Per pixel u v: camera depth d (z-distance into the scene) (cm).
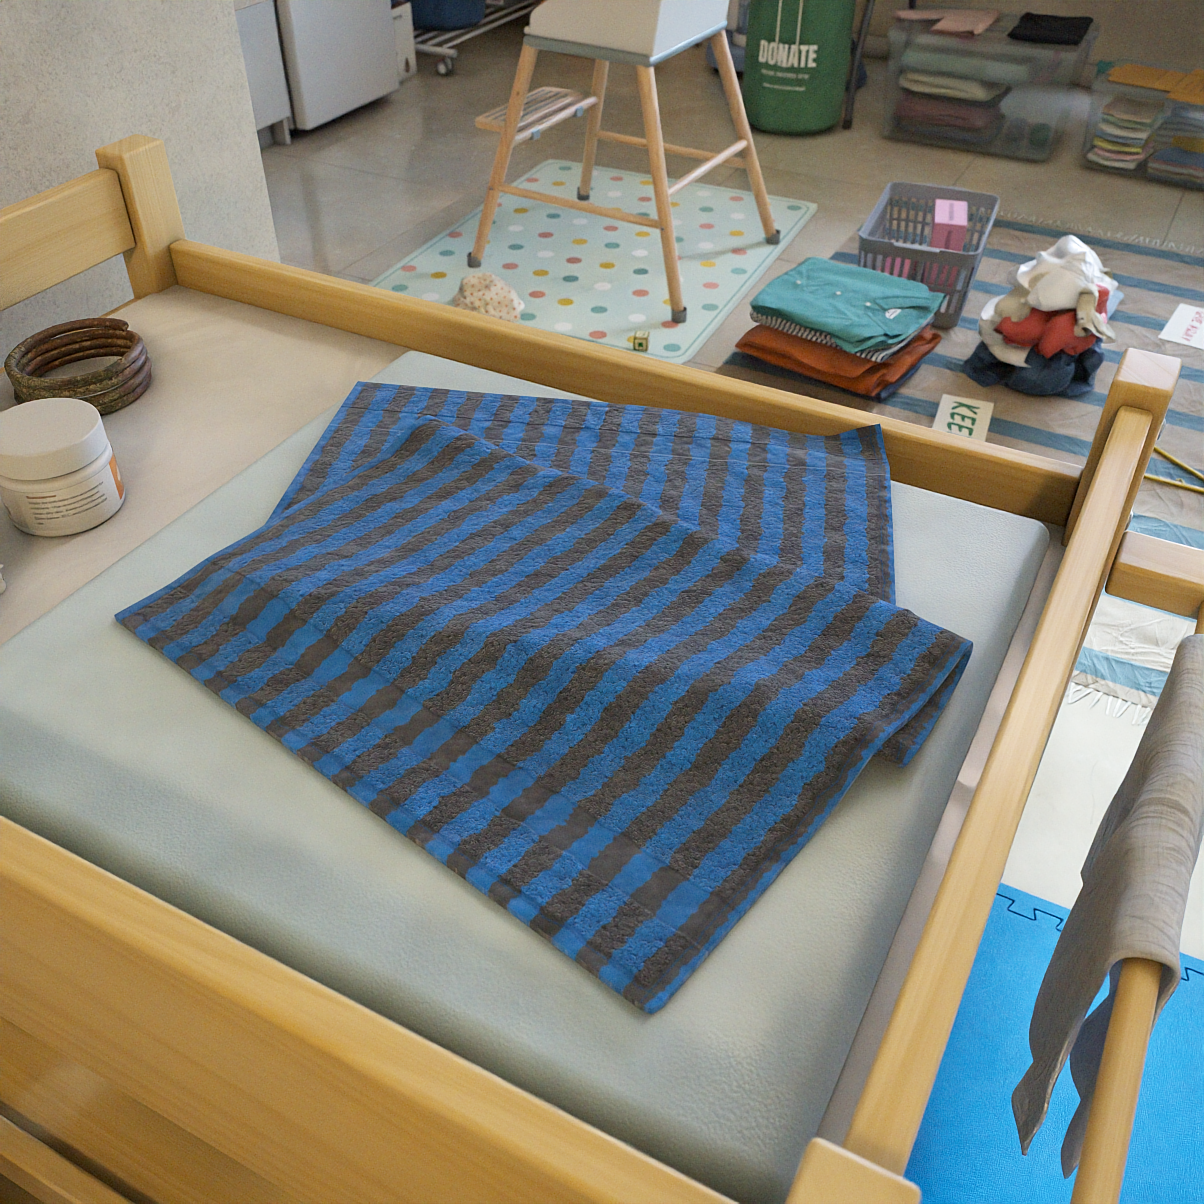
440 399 79.4
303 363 89.8
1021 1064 131.7
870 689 56.7
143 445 80.8
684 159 355.8
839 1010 45.1
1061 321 235.6
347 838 51.3
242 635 60.3
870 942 47.5
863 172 347.7
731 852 50.2
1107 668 182.3
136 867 50.5
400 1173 39.1
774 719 54.4
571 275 292.0
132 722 56.6
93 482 71.8
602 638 58.7
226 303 97.6
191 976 37.8
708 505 69.9
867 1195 31.2
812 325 238.9
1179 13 388.2
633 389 83.8
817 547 66.8
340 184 339.3
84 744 55.5
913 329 239.9
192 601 62.6
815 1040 44.0
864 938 47.5
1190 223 318.8
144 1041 44.4
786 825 51.3
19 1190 105.3
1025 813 160.7
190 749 55.3
